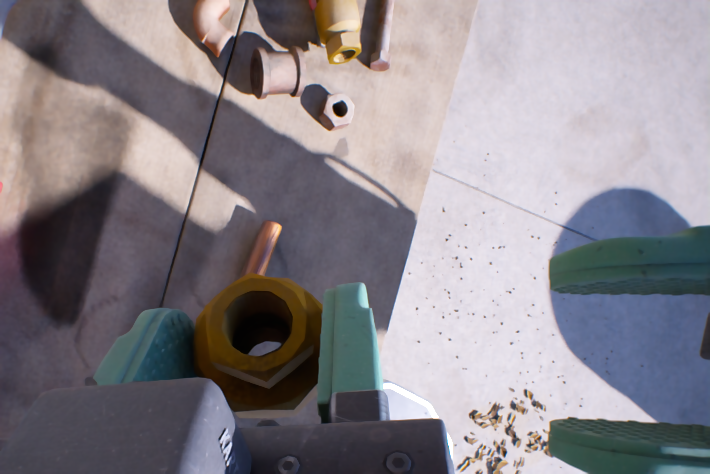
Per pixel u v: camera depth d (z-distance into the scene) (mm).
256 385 134
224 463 63
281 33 414
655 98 1651
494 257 1516
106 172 381
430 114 462
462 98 1437
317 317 140
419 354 1464
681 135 1698
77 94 372
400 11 444
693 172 1729
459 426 1529
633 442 112
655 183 1684
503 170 1500
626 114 1621
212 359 124
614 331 1686
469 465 1541
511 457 1599
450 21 460
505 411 1577
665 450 109
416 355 1461
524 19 1477
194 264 408
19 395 377
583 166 1589
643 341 1729
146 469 54
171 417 59
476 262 1498
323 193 437
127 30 379
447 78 464
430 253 1447
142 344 125
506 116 1487
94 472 55
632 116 1629
